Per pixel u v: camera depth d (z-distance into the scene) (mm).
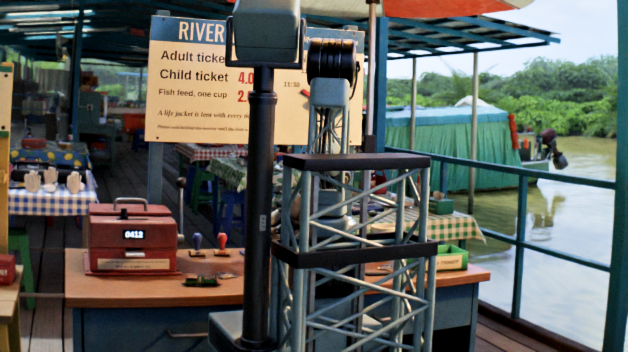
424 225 1362
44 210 3416
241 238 5997
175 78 2079
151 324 1557
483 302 3986
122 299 1513
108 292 1540
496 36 10162
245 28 1323
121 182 9141
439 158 4613
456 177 12810
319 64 1503
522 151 14763
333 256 1243
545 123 35117
